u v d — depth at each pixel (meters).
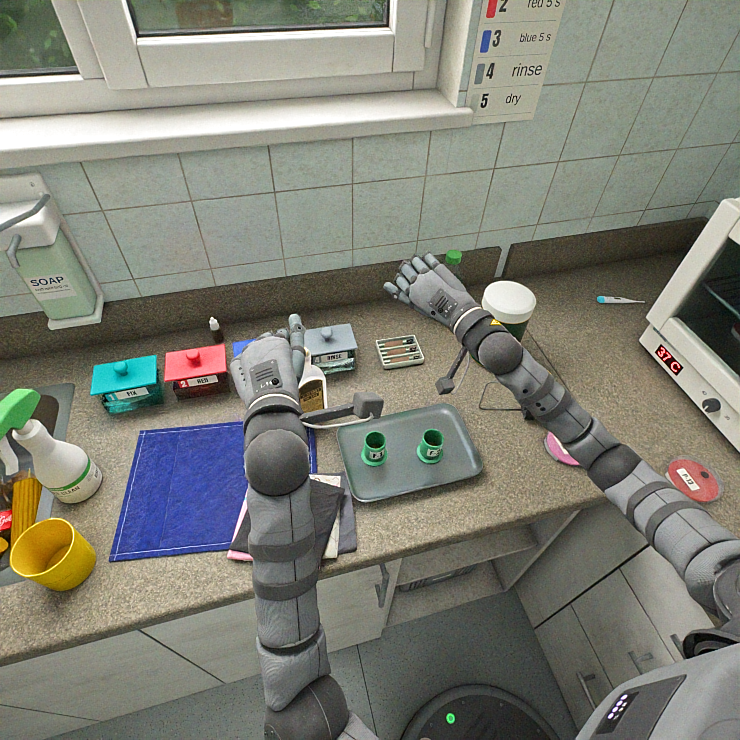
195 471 0.801
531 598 1.347
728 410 0.847
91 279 0.886
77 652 0.754
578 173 1.015
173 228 0.866
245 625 0.893
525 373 0.661
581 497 0.791
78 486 0.735
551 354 1.013
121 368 0.828
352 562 0.712
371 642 1.430
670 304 0.900
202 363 0.871
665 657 0.848
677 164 1.070
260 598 0.428
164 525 0.737
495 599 1.520
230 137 0.753
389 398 0.922
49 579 0.628
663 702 0.381
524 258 1.144
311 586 0.434
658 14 0.808
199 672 1.083
